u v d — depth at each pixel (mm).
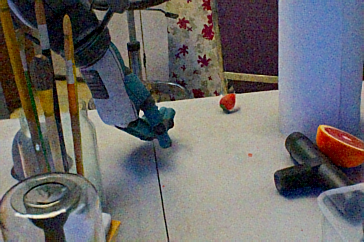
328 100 703
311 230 568
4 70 2624
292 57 707
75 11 627
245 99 889
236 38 1573
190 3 2397
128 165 721
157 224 598
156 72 2777
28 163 690
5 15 519
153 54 2742
